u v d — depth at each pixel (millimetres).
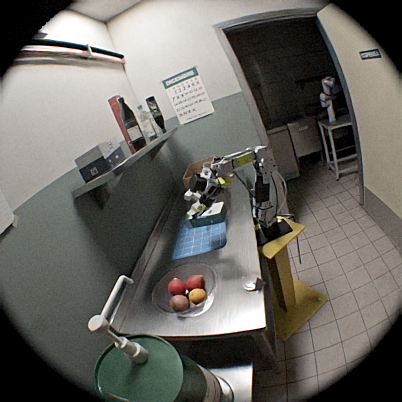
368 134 1331
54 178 681
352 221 1775
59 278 564
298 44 2649
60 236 639
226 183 850
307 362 856
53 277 540
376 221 1559
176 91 1572
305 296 1351
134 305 810
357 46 871
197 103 1602
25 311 365
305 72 2877
